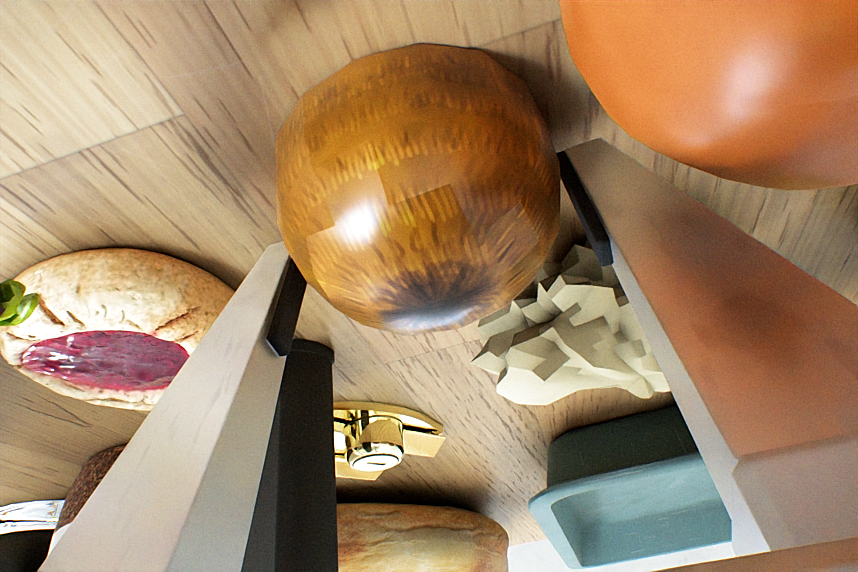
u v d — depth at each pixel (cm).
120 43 8.3
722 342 5.7
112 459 19.4
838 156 5.3
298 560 12.3
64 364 12.8
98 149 9.8
